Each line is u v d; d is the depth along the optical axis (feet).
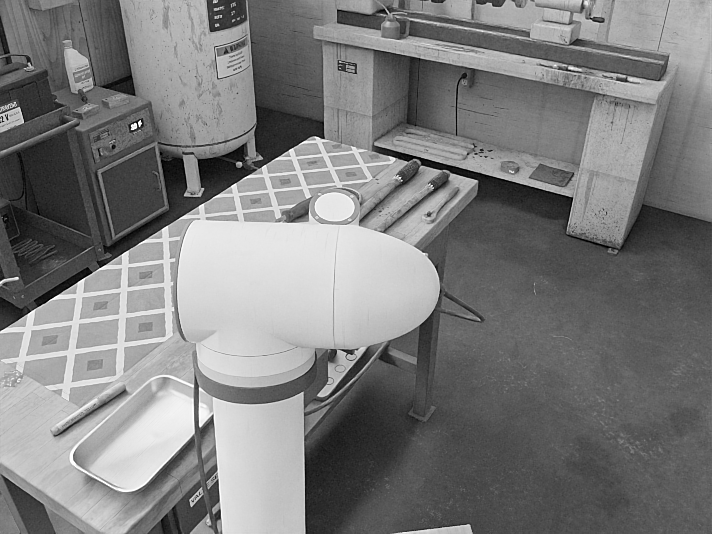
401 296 1.991
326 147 6.703
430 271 2.115
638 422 7.516
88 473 3.344
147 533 3.652
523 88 11.675
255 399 2.059
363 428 7.453
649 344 8.591
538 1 9.559
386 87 11.620
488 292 9.485
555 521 6.486
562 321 8.968
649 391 7.910
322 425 7.487
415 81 12.716
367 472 6.968
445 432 7.408
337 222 3.449
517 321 8.967
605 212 10.120
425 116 12.971
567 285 9.624
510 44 9.942
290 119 14.460
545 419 7.560
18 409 3.848
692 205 11.104
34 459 3.557
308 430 6.398
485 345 8.577
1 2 9.513
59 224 9.651
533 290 9.526
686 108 10.426
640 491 6.761
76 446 3.484
